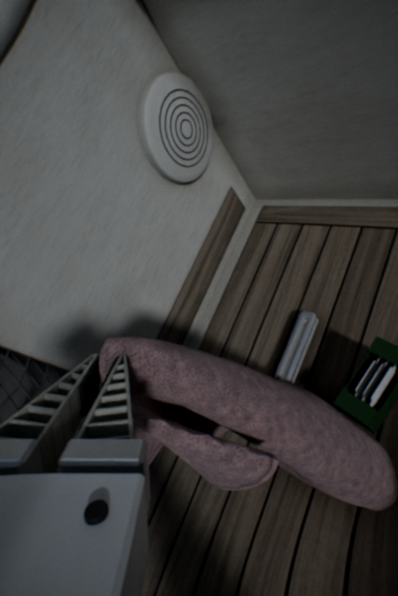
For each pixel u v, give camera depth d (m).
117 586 0.075
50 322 0.423
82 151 0.415
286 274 0.595
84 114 0.409
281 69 0.440
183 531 0.487
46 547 0.082
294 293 0.570
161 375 0.209
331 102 0.453
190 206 0.578
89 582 0.076
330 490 0.351
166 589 0.467
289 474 0.451
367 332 0.483
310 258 0.585
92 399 0.174
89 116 0.414
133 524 0.088
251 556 0.432
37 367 0.403
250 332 0.578
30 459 0.113
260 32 0.412
